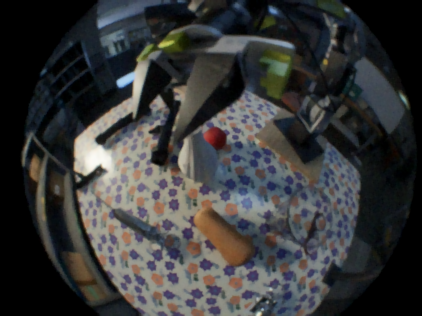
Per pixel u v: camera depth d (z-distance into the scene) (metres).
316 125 0.243
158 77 0.091
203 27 0.059
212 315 0.108
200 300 0.131
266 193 0.263
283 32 2.999
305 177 0.287
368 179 1.191
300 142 0.312
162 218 0.222
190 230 0.214
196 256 0.186
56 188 0.356
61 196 0.387
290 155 0.307
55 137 0.433
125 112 0.414
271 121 0.380
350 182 0.277
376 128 0.799
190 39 0.074
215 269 0.173
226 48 0.060
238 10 0.060
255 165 0.302
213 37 0.067
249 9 0.065
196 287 0.148
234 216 0.234
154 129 0.325
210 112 0.072
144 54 0.090
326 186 0.272
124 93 2.205
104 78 1.824
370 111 0.902
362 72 0.891
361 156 1.488
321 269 0.148
